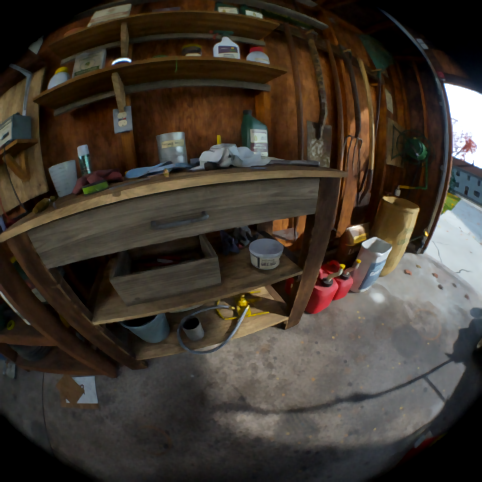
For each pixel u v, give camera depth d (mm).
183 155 555
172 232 349
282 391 529
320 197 440
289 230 1081
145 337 591
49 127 377
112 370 553
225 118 686
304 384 543
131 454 180
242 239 720
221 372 636
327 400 446
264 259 571
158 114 578
